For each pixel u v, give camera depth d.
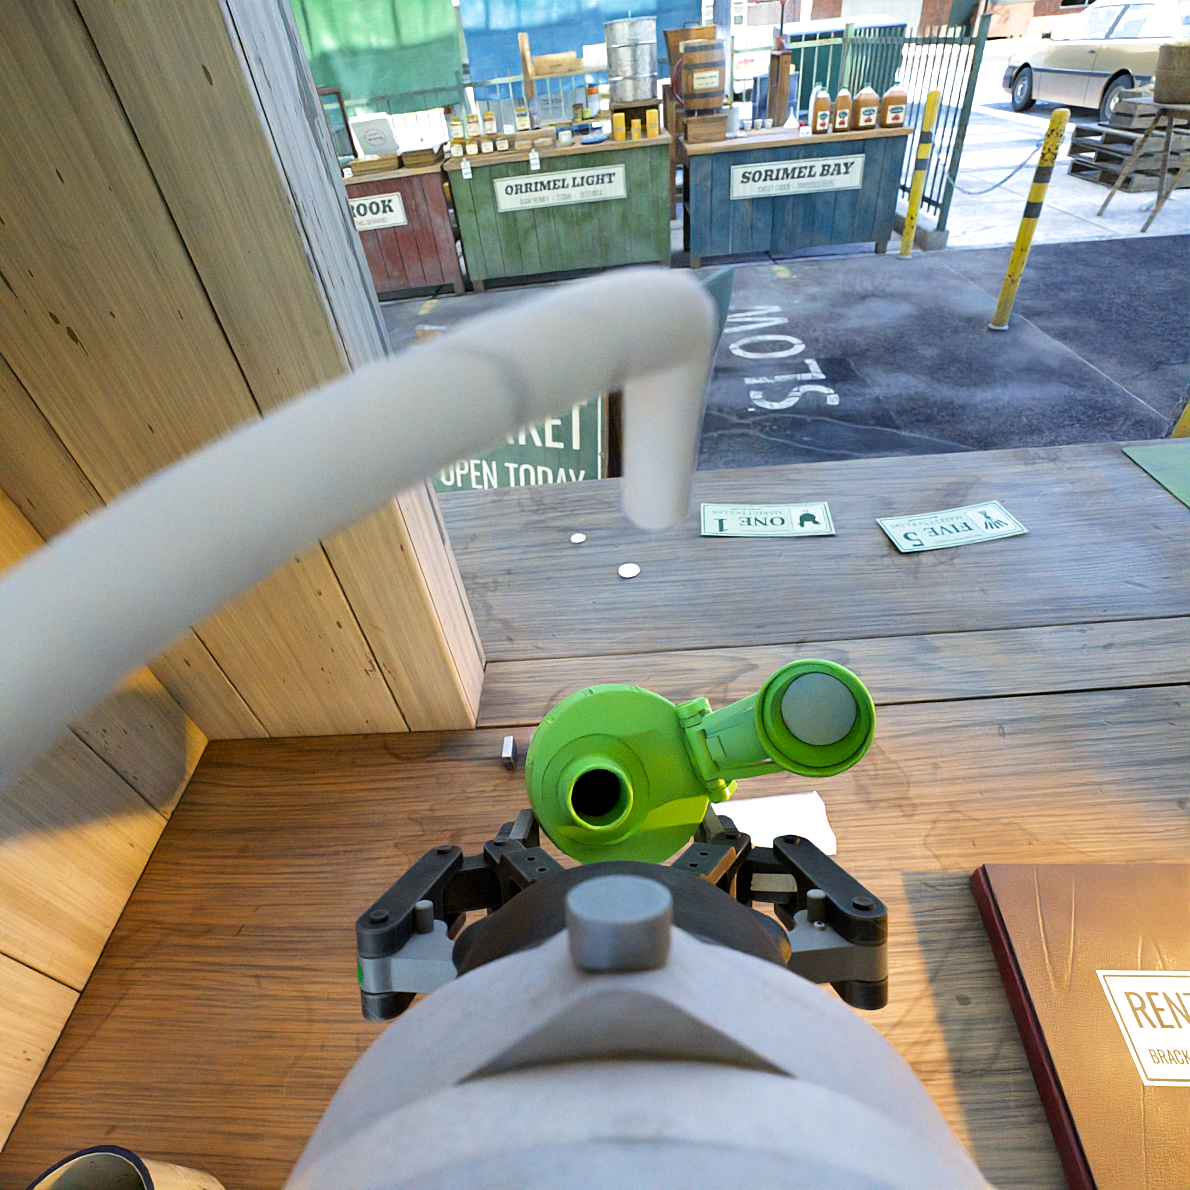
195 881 0.505
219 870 0.510
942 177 4.327
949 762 0.514
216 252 0.321
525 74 5.194
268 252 0.321
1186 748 0.497
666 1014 0.058
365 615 0.498
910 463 0.841
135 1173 0.341
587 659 0.641
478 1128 0.052
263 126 0.286
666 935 0.064
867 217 4.389
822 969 0.153
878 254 4.568
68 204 0.305
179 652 0.531
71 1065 0.412
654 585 0.713
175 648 0.528
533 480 1.584
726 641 0.640
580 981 0.062
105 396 0.375
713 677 0.607
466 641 0.586
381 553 0.456
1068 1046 0.346
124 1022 0.430
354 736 0.600
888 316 3.651
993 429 2.624
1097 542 0.689
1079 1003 0.360
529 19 5.995
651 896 0.066
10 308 0.339
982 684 0.566
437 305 4.674
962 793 0.493
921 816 0.483
